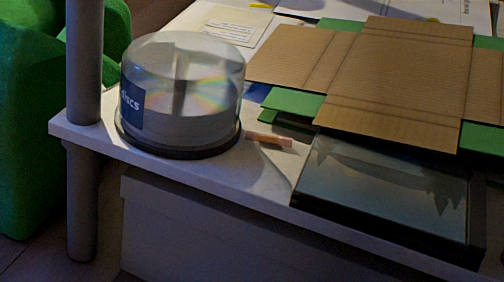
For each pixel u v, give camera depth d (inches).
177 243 26.12
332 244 21.93
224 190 21.56
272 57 28.42
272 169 22.08
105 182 35.30
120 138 24.23
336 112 23.36
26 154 28.25
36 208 30.64
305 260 22.26
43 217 31.82
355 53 27.87
